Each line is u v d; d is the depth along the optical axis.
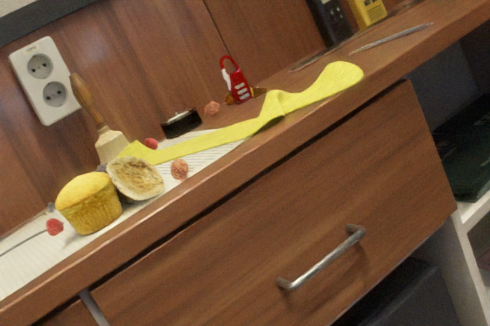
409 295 0.741
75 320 0.504
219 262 0.574
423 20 0.835
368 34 0.951
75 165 0.859
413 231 0.704
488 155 0.897
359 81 0.651
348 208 0.652
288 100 0.704
